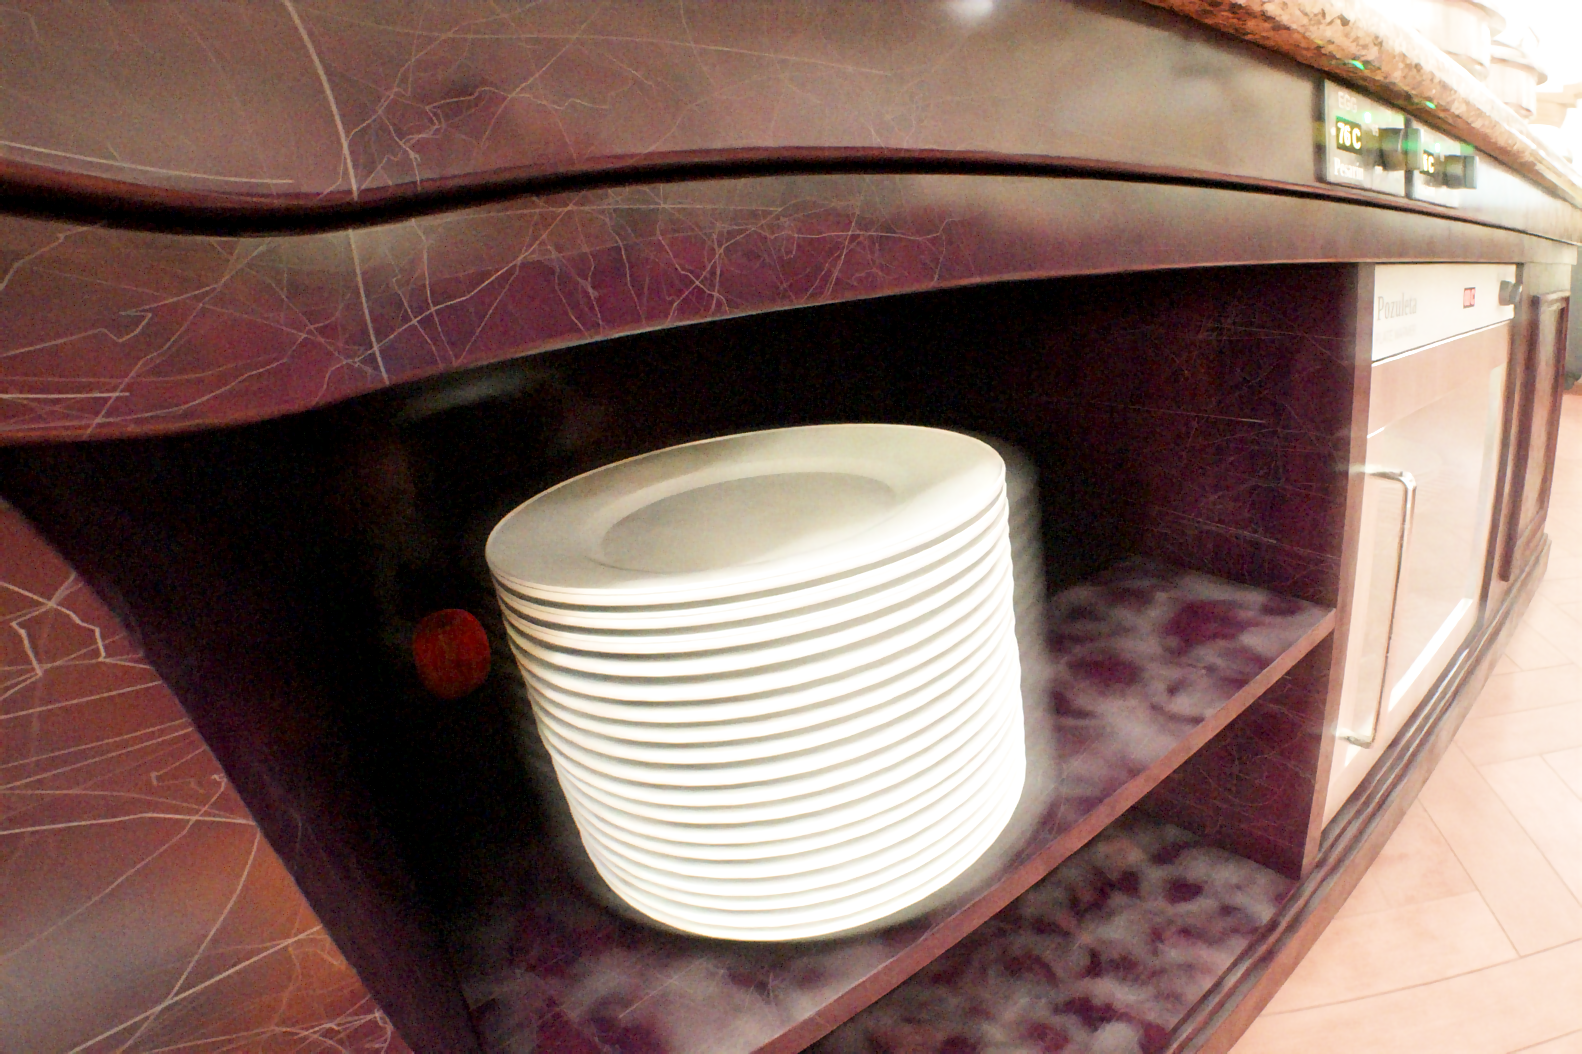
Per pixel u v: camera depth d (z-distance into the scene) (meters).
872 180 0.248
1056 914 0.776
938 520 0.331
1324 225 0.497
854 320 0.949
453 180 0.145
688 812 0.308
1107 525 0.836
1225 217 0.406
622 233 0.192
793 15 0.198
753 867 0.319
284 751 0.189
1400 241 0.610
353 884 0.204
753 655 0.288
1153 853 0.855
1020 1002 0.669
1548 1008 0.686
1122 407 0.778
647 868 0.328
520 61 0.147
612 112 0.170
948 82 0.245
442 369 0.164
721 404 0.843
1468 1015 0.705
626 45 0.166
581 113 0.164
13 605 0.119
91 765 0.128
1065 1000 0.670
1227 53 0.358
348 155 0.125
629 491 0.433
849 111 0.221
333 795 0.229
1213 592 0.724
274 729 0.187
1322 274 0.601
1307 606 0.686
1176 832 0.886
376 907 0.220
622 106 0.171
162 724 0.133
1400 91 0.479
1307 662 0.715
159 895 0.138
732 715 0.291
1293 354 0.640
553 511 0.389
